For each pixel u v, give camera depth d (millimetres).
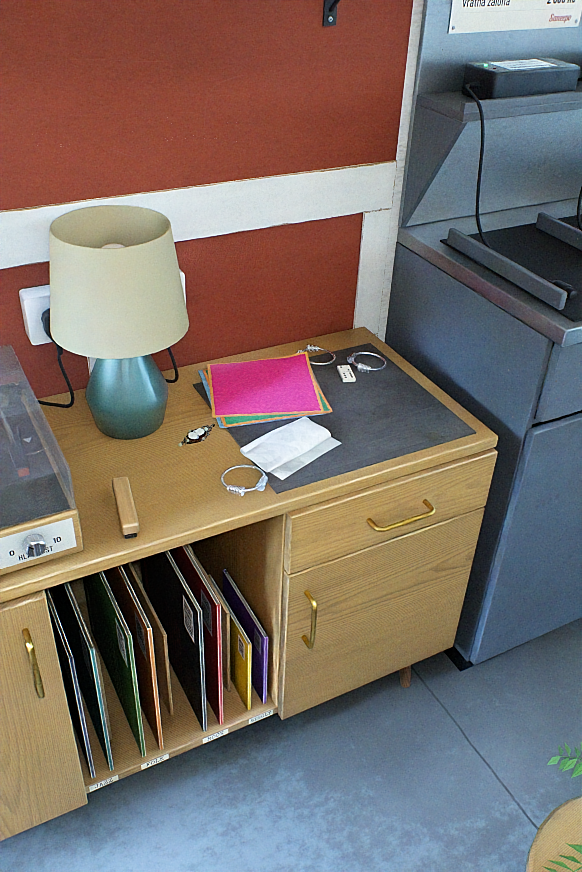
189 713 1476
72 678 1210
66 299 1127
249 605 1487
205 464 1254
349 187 1462
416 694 1755
